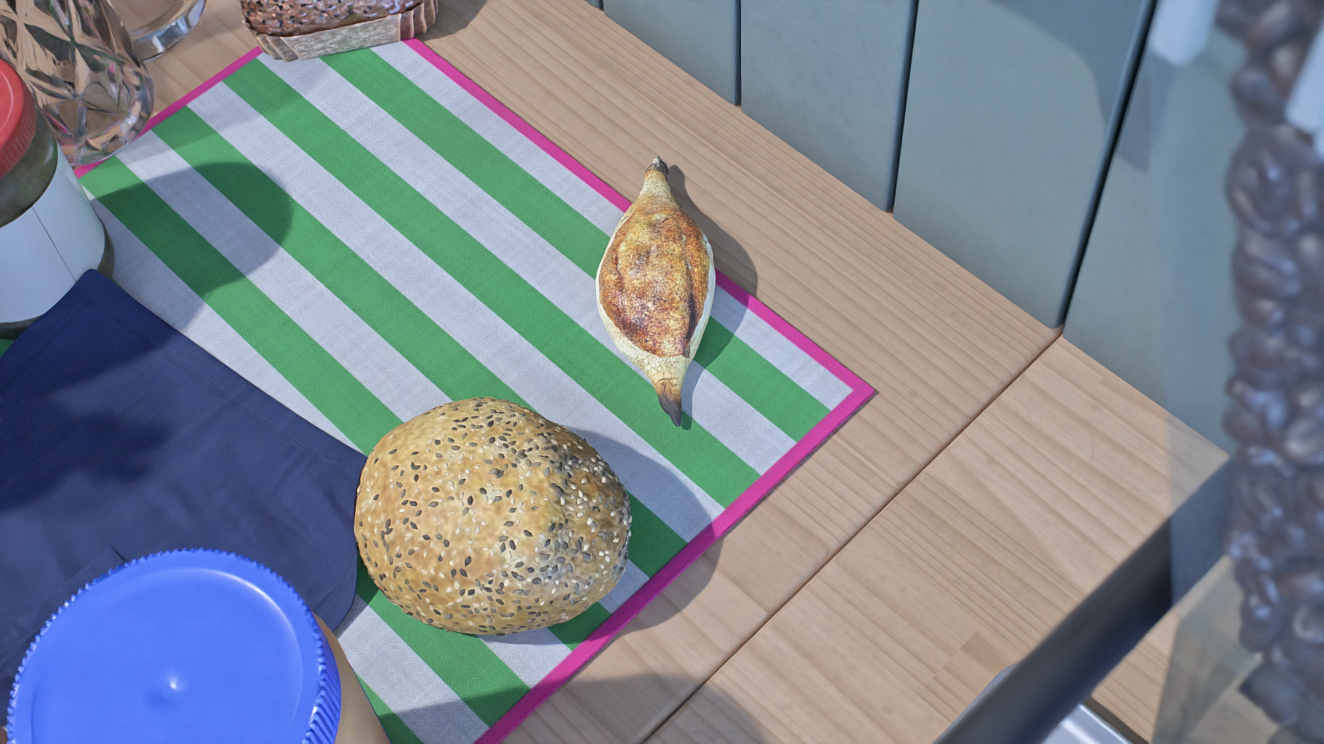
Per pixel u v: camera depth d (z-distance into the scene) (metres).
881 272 0.734
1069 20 0.577
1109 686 0.623
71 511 0.682
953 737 0.232
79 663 0.468
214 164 0.785
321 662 0.464
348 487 0.682
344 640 0.645
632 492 0.675
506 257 0.745
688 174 0.771
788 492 0.675
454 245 0.751
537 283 0.736
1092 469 0.674
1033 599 0.644
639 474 0.680
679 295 0.693
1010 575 0.650
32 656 0.469
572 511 0.610
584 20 0.830
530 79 0.810
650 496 0.674
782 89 0.746
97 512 0.681
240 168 0.783
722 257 0.743
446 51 0.823
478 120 0.792
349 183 0.774
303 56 0.817
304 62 0.819
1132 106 0.581
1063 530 0.660
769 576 0.655
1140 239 0.625
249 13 0.800
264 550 0.668
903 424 0.690
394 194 0.769
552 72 0.811
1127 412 0.688
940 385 0.700
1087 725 0.606
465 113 0.795
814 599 0.648
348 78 0.811
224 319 0.734
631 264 0.699
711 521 0.666
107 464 0.694
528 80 0.809
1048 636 0.249
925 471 0.678
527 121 0.795
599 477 0.624
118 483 0.689
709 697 0.628
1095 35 0.572
